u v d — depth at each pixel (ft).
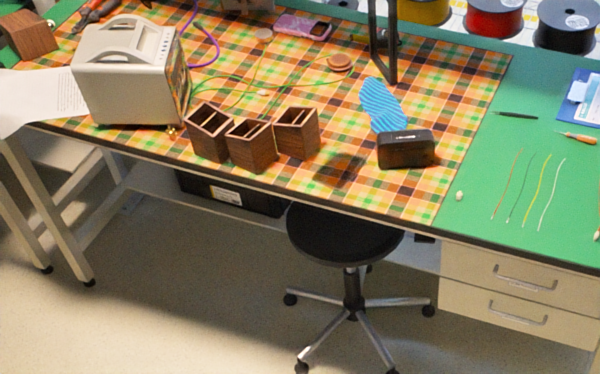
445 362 7.474
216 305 7.905
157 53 5.403
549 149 5.634
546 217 5.213
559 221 5.190
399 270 8.198
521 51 6.368
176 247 8.395
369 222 6.340
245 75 6.167
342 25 6.592
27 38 6.127
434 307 7.891
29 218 8.649
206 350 7.561
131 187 8.049
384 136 5.332
